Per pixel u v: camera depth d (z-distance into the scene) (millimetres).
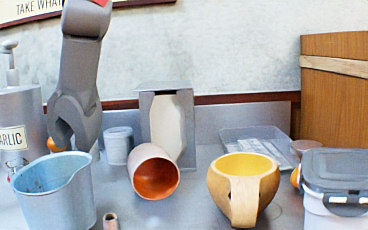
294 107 712
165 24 673
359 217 225
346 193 219
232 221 314
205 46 684
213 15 668
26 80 699
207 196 454
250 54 687
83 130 442
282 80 700
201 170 562
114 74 697
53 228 283
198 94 708
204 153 655
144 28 675
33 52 683
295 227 336
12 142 527
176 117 552
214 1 661
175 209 420
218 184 361
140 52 687
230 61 691
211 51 686
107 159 627
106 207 430
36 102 566
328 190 228
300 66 684
